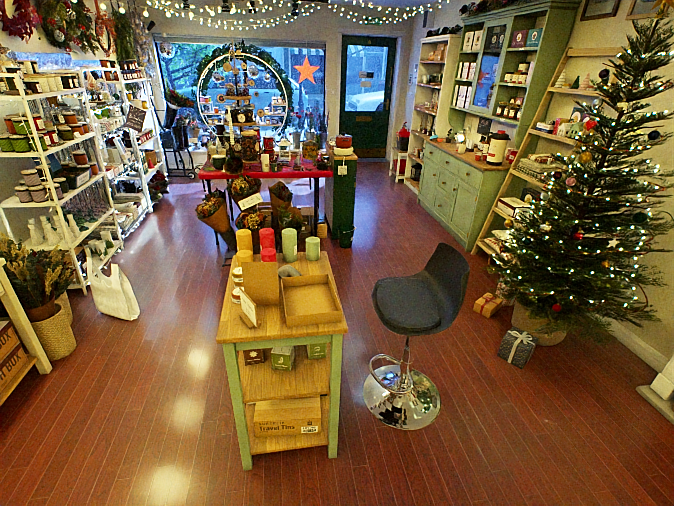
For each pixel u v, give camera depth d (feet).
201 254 10.957
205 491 4.968
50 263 7.515
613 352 7.701
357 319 8.415
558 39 8.947
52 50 10.122
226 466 5.282
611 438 5.888
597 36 8.245
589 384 6.891
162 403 6.206
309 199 15.651
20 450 5.395
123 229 11.458
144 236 11.924
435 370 7.082
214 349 7.398
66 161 9.572
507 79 10.367
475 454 5.569
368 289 9.550
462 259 5.230
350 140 10.857
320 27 18.271
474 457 5.526
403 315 5.133
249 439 5.076
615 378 7.048
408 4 17.276
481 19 11.392
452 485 5.146
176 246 11.368
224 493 4.953
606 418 6.226
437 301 5.538
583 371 7.185
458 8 14.266
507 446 5.705
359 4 17.794
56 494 4.873
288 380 4.848
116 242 10.812
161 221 13.053
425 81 15.603
